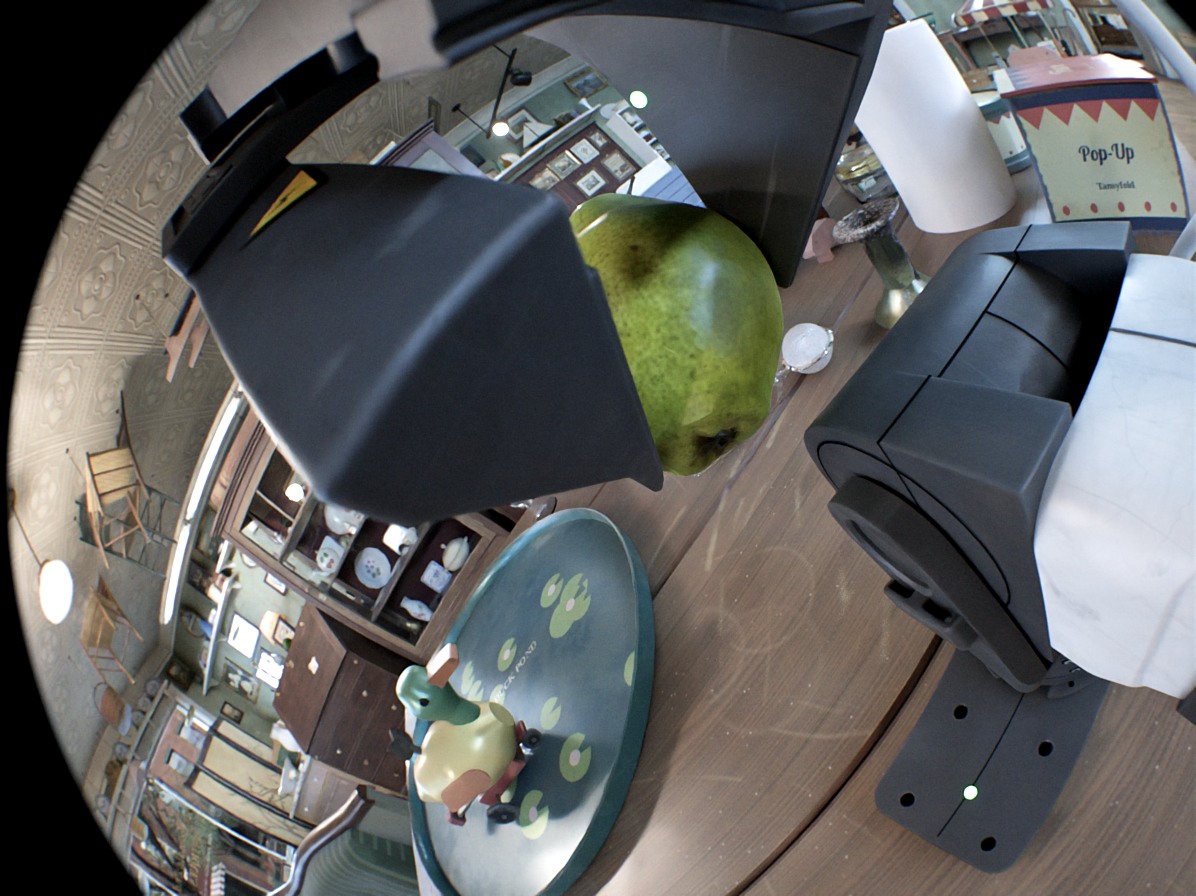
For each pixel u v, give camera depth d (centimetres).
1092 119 10.5
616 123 375.3
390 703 166.2
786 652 21.0
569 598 38.0
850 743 15.7
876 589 19.6
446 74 191.8
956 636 6.7
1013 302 5.6
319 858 34.4
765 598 24.1
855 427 6.6
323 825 38.4
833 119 5.8
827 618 20.6
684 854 16.5
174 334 87.3
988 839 9.0
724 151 7.8
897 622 17.8
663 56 5.9
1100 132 10.8
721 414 8.4
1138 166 10.3
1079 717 8.8
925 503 6.3
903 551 6.6
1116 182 12.9
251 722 268.0
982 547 5.6
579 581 38.6
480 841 25.0
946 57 18.0
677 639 26.8
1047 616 5.1
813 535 24.4
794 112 6.1
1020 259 5.8
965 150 23.4
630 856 18.1
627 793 21.3
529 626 40.2
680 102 6.9
